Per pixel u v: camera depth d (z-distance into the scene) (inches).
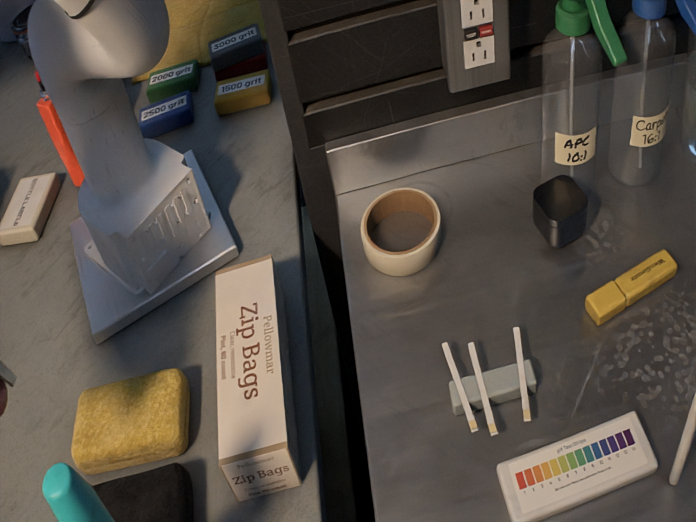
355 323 27.46
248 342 26.03
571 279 26.73
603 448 21.79
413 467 23.32
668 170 29.17
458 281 27.75
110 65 24.58
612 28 22.96
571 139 26.81
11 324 32.30
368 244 28.52
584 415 23.16
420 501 22.53
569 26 24.47
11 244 35.92
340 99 30.14
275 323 26.34
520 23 28.64
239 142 37.26
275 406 24.10
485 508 21.94
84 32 24.26
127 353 29.79
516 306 26.48
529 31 28.92
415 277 28.29
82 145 28.08
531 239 28.33
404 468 23.36
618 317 25.23
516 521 21.01
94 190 29.83
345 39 28.09
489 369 25.05
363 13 28.10
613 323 25.12
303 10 27.07
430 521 22.05
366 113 30.38
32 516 25.57
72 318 31.73
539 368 24.66
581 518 21.06
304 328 28.86
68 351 30.51
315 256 68.61
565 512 21.29
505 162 31.33
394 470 23.38
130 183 29.82
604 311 24.81
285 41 27.77
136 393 26.54
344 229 30.66
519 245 28.26
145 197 30.04
